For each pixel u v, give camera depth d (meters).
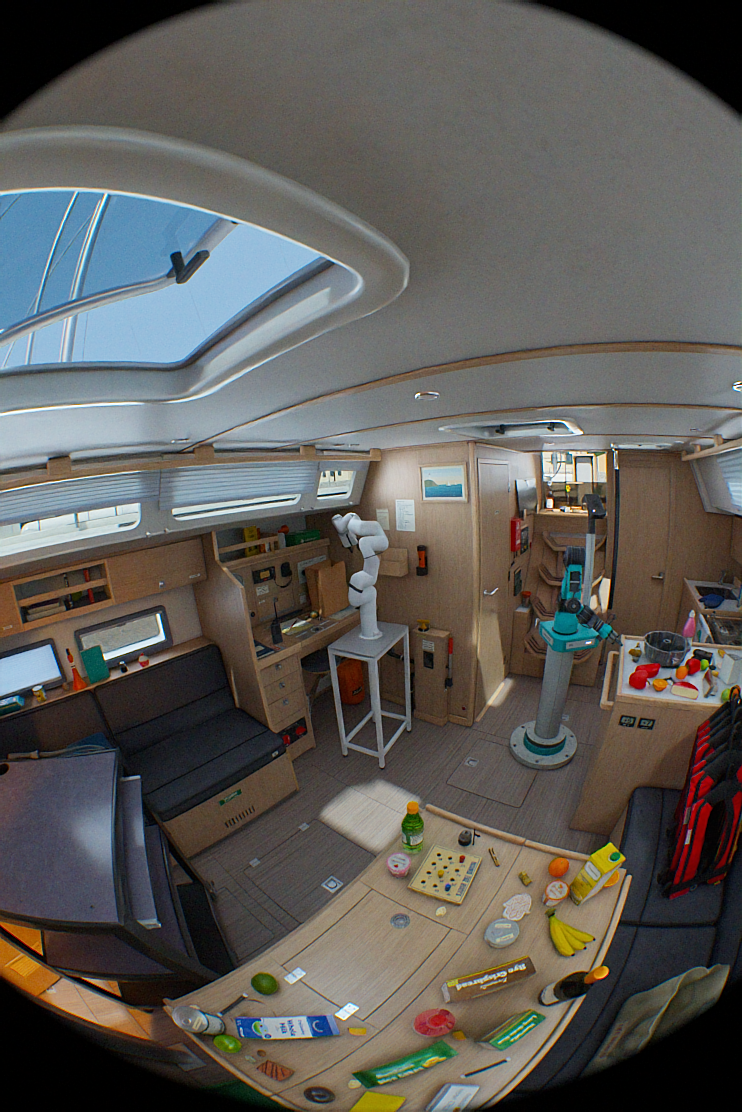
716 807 0.648
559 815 1.415
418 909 0.603
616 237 0.162
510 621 2.880
